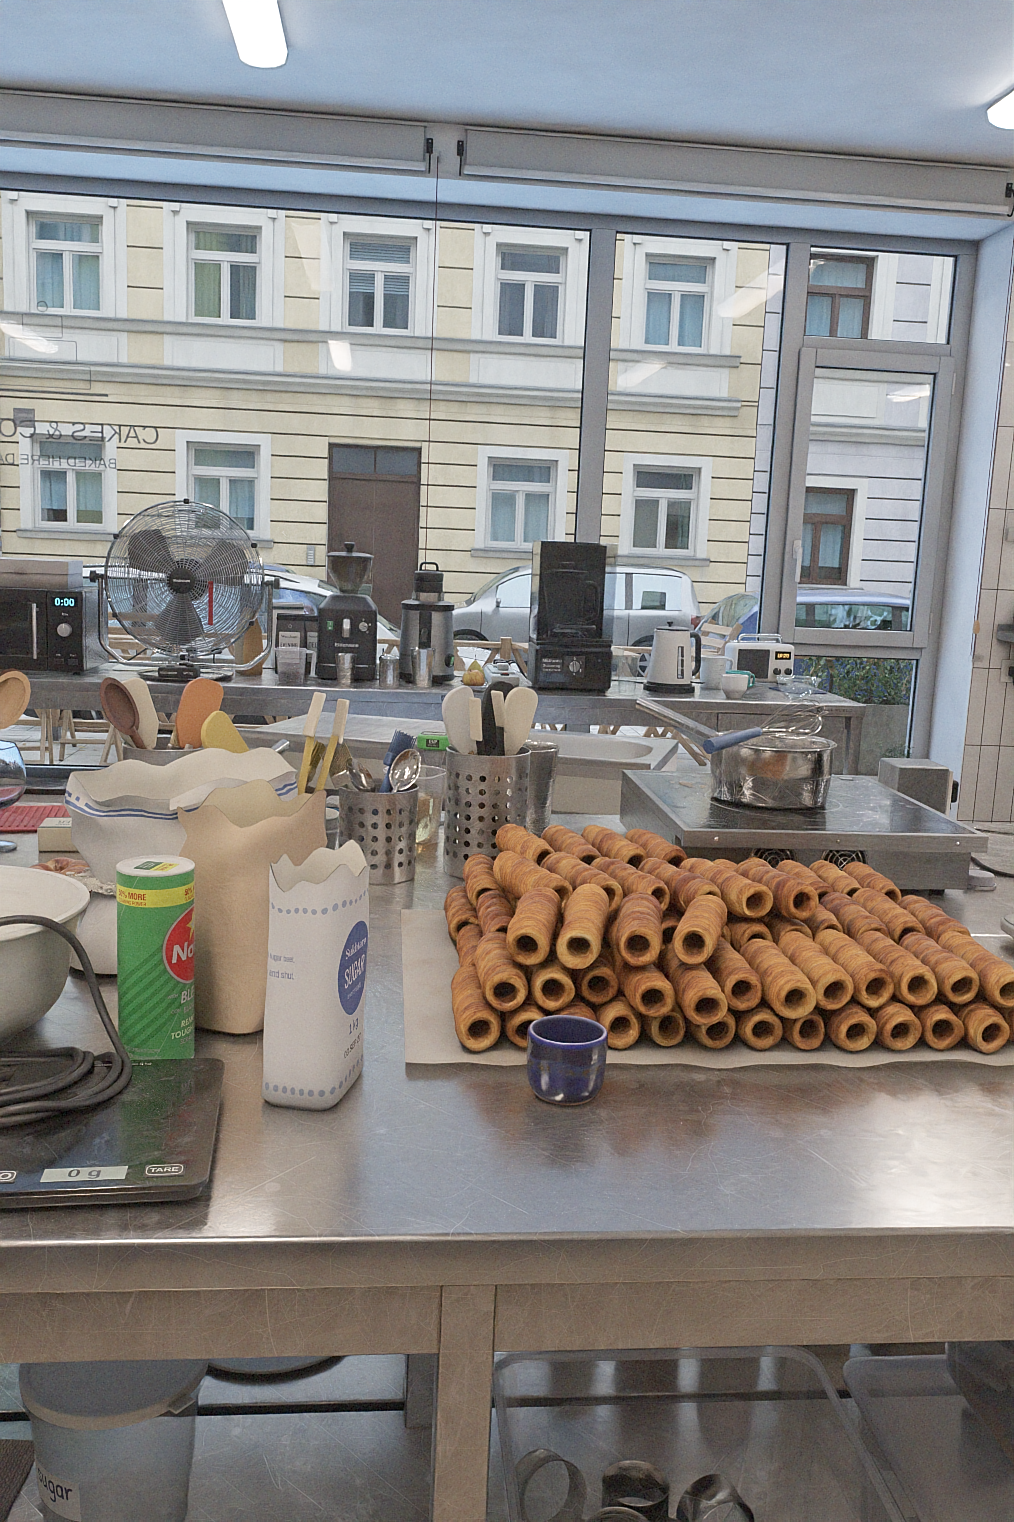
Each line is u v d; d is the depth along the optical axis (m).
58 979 1.137
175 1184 0.872
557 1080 1.055
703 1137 1.023
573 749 3.239
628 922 1.186
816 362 4.899
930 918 1.406
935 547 5.070
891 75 3.746
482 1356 0.885
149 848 1.306
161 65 3.921
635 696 4.167
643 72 3.807
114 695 1.665
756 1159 0.989
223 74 3.975
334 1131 1.005
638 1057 1.177
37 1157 0.900
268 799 1.297
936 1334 0.920
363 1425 1.612
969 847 1.738
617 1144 1.004
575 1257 0.872
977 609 4.833
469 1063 1.149
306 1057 1.029
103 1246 0.837
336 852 1.109
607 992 1.193
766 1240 0.884
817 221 4.712
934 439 4.995
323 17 3.508
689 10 3.360
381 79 3.958
